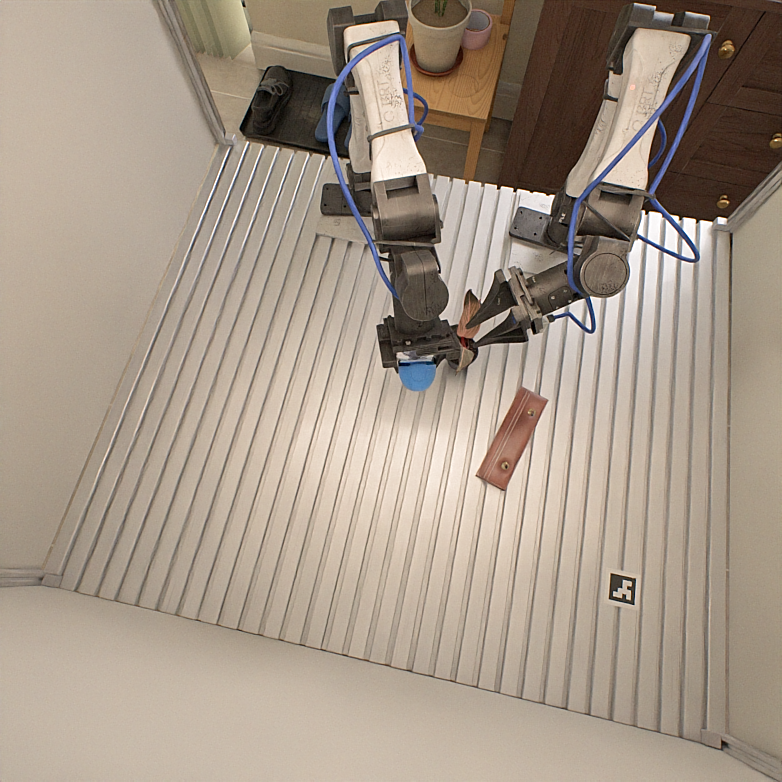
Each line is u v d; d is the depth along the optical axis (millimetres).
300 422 943
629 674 802
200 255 1042
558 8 1261
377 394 948
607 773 508
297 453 913
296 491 892
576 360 970
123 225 880
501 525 874
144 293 978
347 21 610
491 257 1041
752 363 901
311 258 1054
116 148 827
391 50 619
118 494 890
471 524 874
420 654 811
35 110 668
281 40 2023
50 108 689
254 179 1117
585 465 918
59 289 767
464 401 944
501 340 783
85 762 297
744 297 968
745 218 1016
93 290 839
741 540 835
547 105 1514
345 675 673
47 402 789
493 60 1569
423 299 619
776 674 708
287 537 879
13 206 663
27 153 668
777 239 904
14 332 703
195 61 962
